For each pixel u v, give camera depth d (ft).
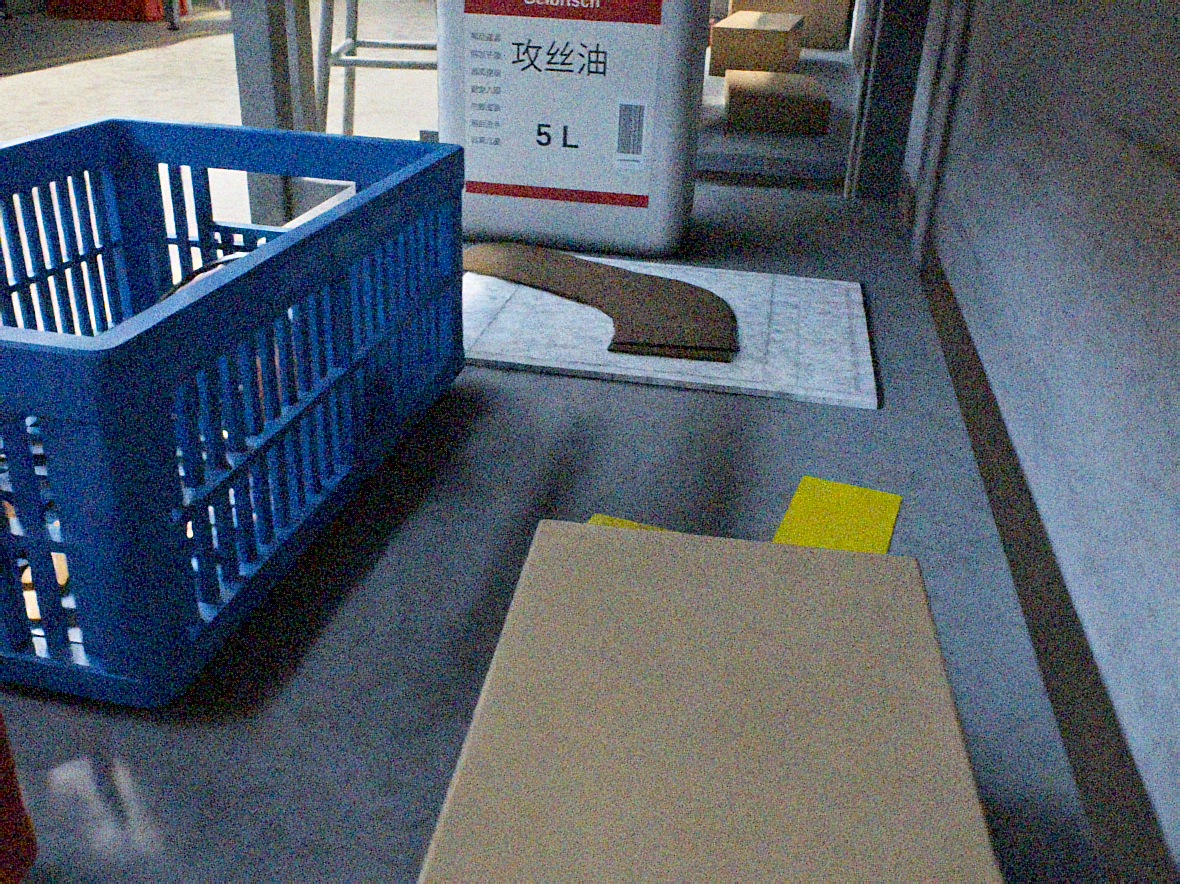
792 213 3.145
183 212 1.913
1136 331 1.417
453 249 1.798
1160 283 1.351
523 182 2.625
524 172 2.614
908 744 0.791
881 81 3.187
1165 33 1.442
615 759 0.765
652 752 0.773
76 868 0.946
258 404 1.242
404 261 1.633
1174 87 1.384
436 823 1.009
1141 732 1.243
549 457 1.689
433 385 1.777
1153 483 1.296
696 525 1.519
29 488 1.032
